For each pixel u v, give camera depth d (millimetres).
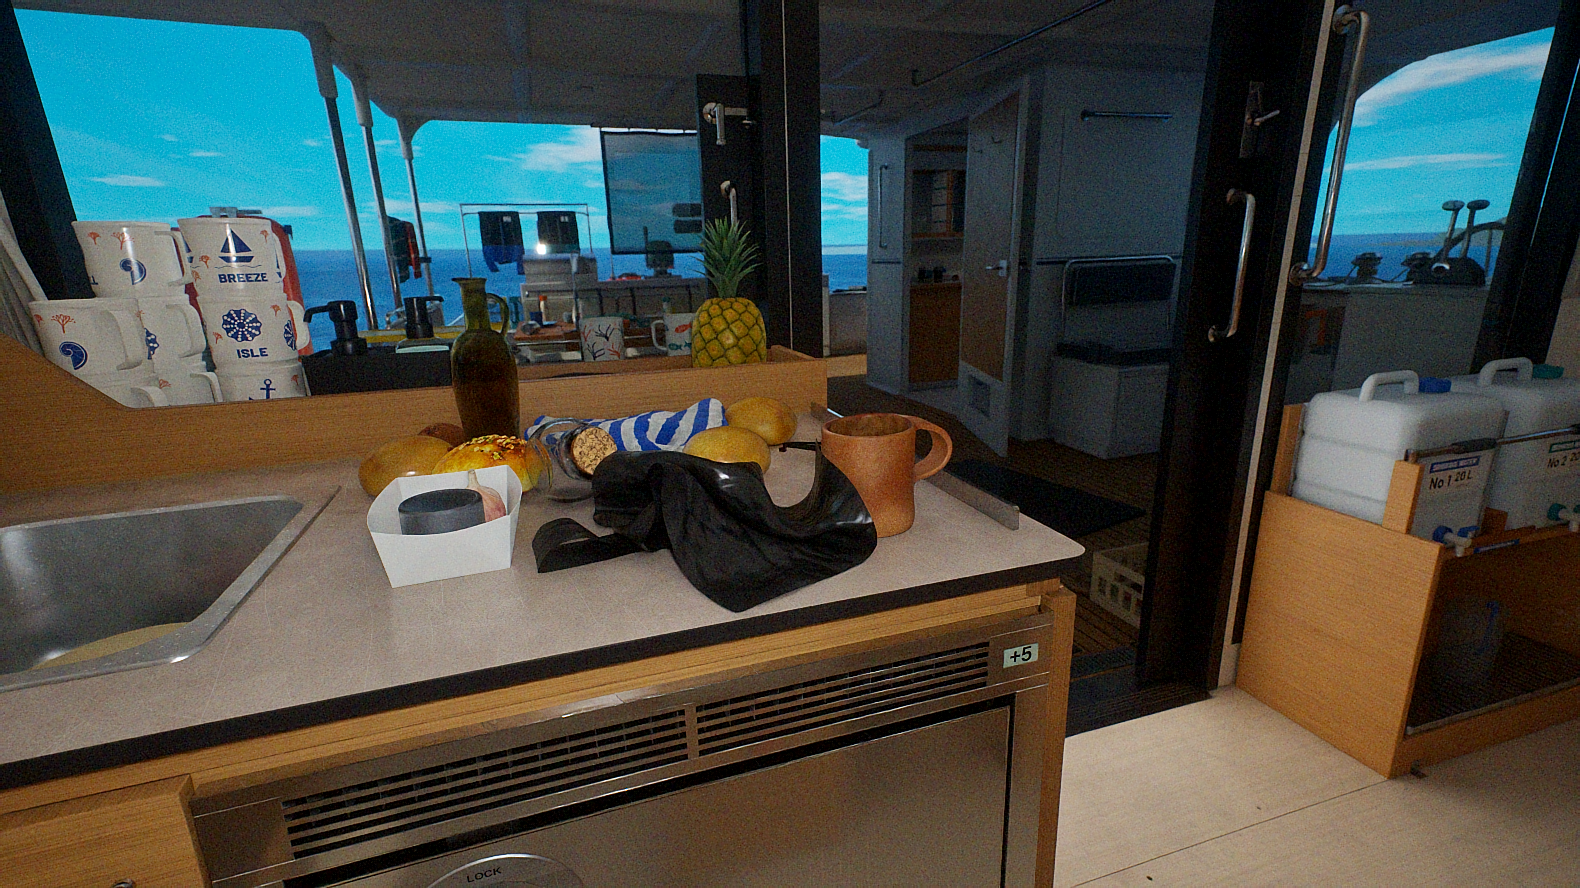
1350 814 1472
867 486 584
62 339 794
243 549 748
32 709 402
